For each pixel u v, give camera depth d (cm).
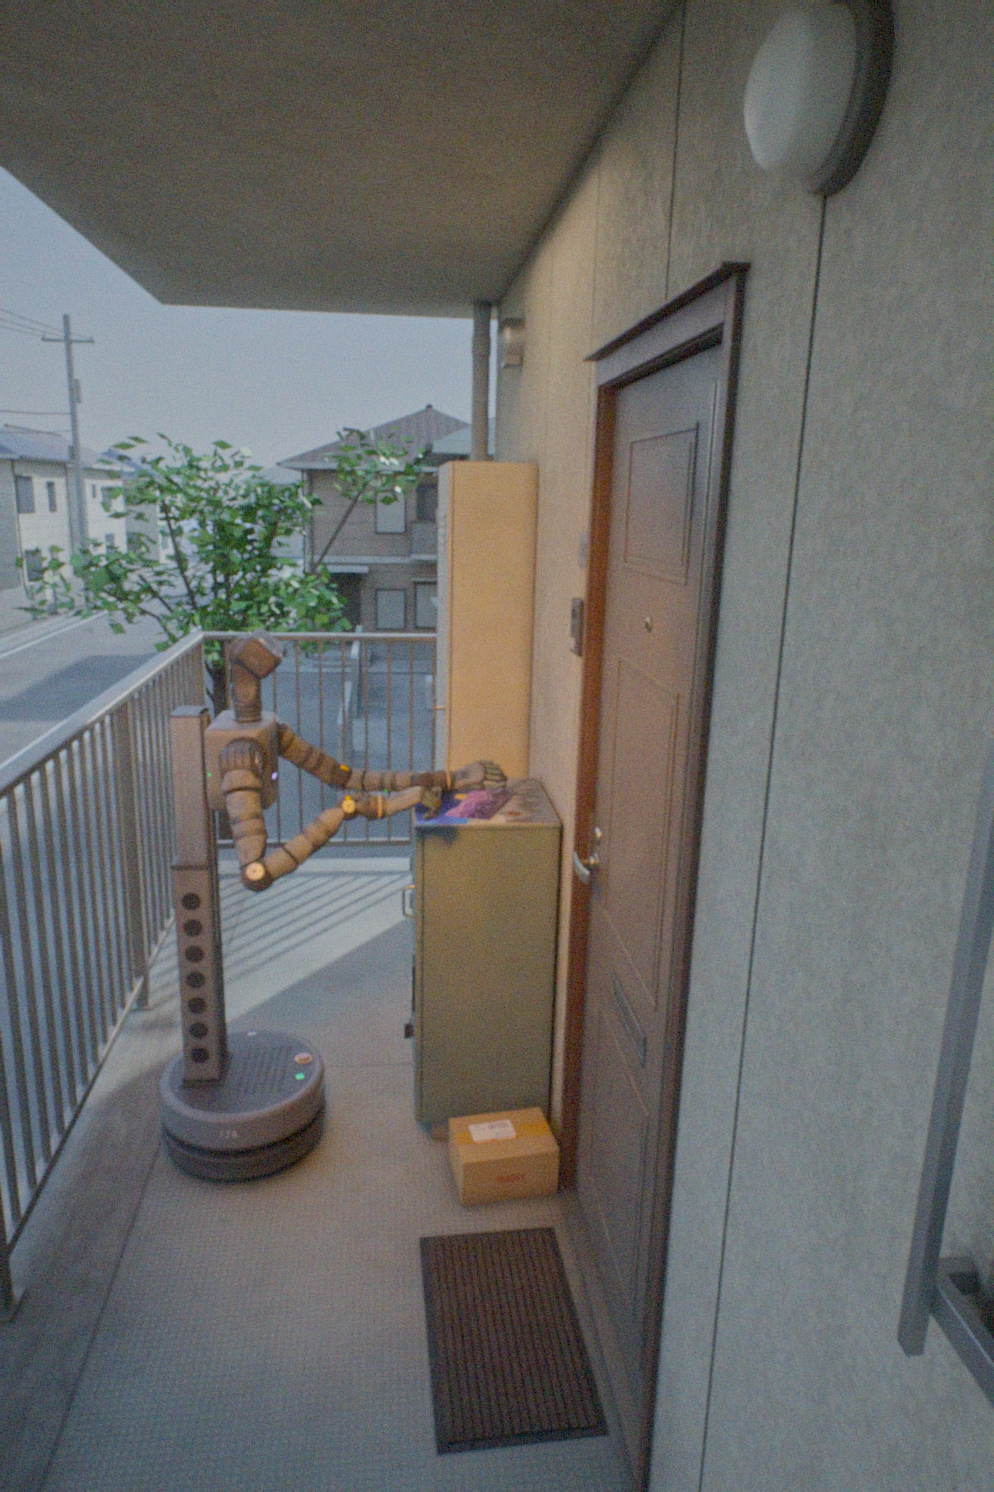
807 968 108.0
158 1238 236.0
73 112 204.4
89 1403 193.0
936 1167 72.4
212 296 393.8
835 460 100.9
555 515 266.3
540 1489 178.5
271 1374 200.4
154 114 204.4
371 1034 327.7
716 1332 139.6
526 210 265.8
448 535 297.4
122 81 188.3
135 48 174.0
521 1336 210.0
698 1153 146.0
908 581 86.9
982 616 76.2
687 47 149.5
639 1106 189.0
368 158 227.9
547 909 259.3
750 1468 125.5
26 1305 215.7
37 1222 240.2
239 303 407.0
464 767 273.1
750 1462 125.5
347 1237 237.8
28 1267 226.3
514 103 194.1
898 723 88.7
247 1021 333.8
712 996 139.5
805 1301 108.8
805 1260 108.8
